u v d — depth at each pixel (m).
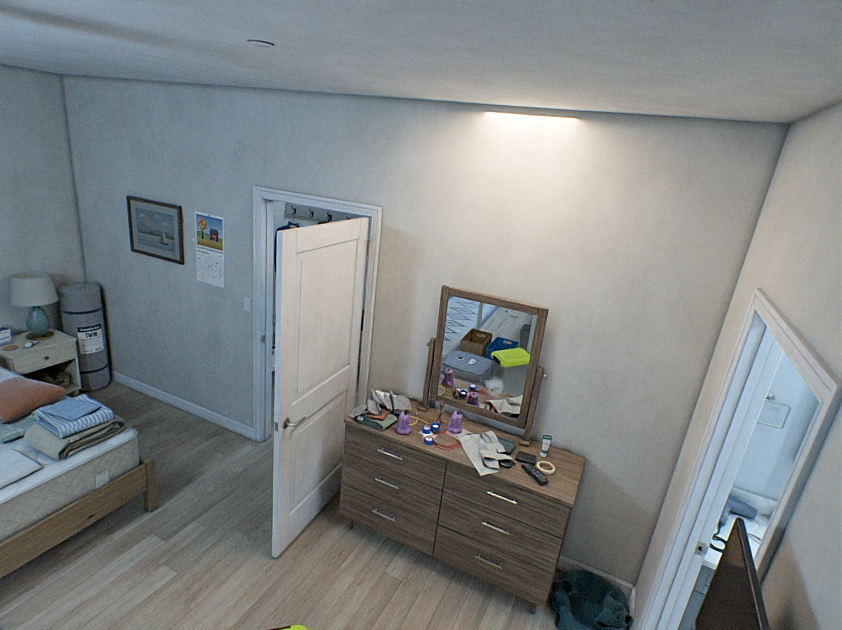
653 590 2.386
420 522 3.008
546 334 2.871
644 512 2.887
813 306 1.313
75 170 4.358
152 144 3.868
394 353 3.372
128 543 3.062
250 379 4.062
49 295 4.116
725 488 2.088
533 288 2.836
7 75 3.802
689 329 2.536
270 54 1.821
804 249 1.512
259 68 2.258
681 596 2.294
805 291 1.405
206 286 4.010
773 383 2.434
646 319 2.613
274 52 1.766
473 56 1.439
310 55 1.742
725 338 2.310
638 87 1.653
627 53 1.199
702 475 2.115
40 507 2.662
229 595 2.794
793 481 1.104
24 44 2.378
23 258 4.191
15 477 2.584
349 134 3.099
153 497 3.303
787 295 1.558
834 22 0.832
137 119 3.870
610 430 2.851
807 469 1.079
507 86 1.954
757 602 0.901
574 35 1.088
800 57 1.070
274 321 5.616
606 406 2.825
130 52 2.218
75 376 4.436
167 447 4.001
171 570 2.910
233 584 2.864
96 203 4.348
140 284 4.368
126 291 4.480
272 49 1.707
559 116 2.548
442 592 2.963
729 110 1.949
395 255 3.175
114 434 3.054
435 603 2.886
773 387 2.439
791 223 1.727
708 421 2.206
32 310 4.147
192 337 4.245
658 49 1.130
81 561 2.906
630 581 3.037
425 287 3.139
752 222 2.305
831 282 1.236
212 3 1.165
